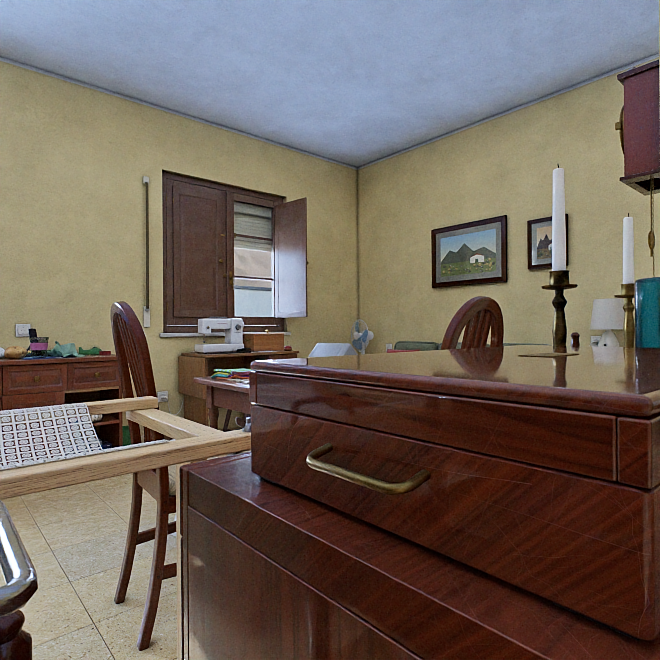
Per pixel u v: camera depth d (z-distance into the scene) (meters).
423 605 0.219
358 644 0.251
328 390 0.314
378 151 4.644
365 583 0.248
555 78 3.306
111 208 3.438
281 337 4.108
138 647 1.381
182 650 0.425
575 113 3.396
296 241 4.222
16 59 3.028
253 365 0.386
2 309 3.000
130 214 3.526
